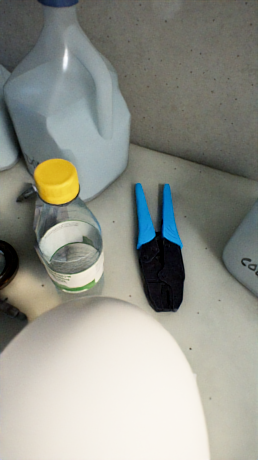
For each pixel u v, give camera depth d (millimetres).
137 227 435
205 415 299
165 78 447
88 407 60
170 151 556
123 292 373
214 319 359
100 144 391
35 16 448
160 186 488
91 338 71
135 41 421
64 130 362
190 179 501
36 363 68
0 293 363
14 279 375
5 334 335
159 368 72
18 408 62
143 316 87
